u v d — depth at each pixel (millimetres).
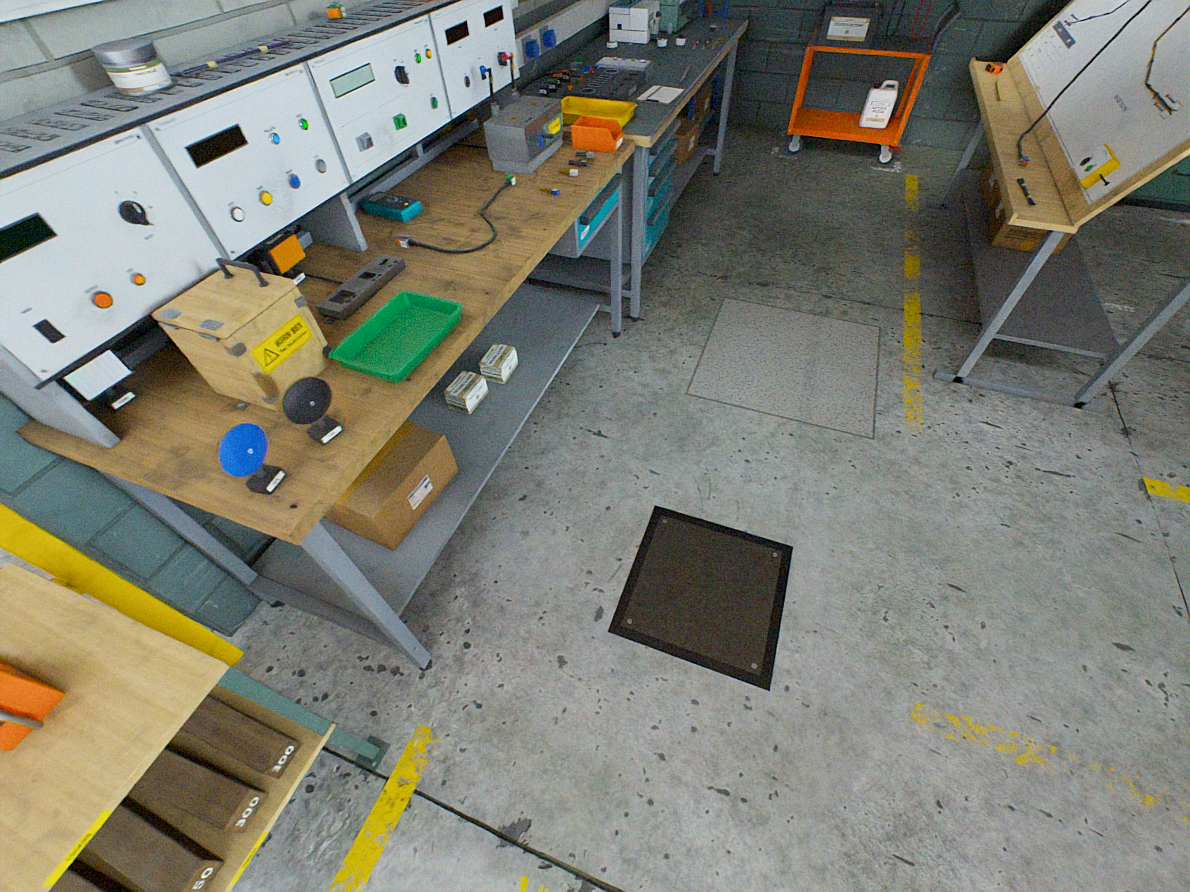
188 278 1038
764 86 4230
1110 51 2116
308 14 1382
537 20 2381
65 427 1007
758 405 2308
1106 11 2319
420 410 2071
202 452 997
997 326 2133
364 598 1193
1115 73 2004
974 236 2717
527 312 2485
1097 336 2173
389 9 1441
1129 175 1640
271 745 1121
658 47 2810
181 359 1178
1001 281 2446
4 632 918
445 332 1204
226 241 1089
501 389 2142
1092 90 2069
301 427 1035
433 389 2148
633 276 2518
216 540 1453
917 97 3561
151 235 960
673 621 1680
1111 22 2233
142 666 876
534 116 1740
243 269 1044
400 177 1766
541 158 1837
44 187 809
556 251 1853
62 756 791
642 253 2457
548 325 2416
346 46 1232
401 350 1180
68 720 824
